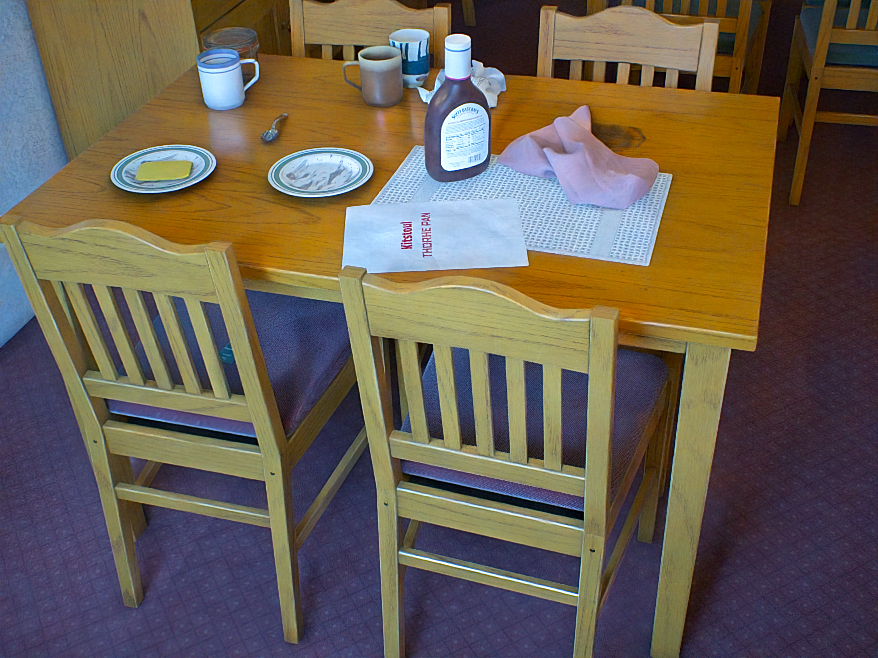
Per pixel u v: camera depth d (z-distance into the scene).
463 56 1.613
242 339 1.500
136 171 1.796
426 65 2.049
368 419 1.514
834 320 2.647
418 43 2.007
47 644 1.907
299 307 1.955
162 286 1.474
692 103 1.971
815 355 2.531
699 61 2.070
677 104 1.969
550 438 1.429
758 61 3.494
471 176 1.736
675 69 2.097
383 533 1.666
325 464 2.274
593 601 1.589
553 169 1.718
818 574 1.981
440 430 1.660
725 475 2.206
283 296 2.002
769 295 2.747
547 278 1.495
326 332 1.895
